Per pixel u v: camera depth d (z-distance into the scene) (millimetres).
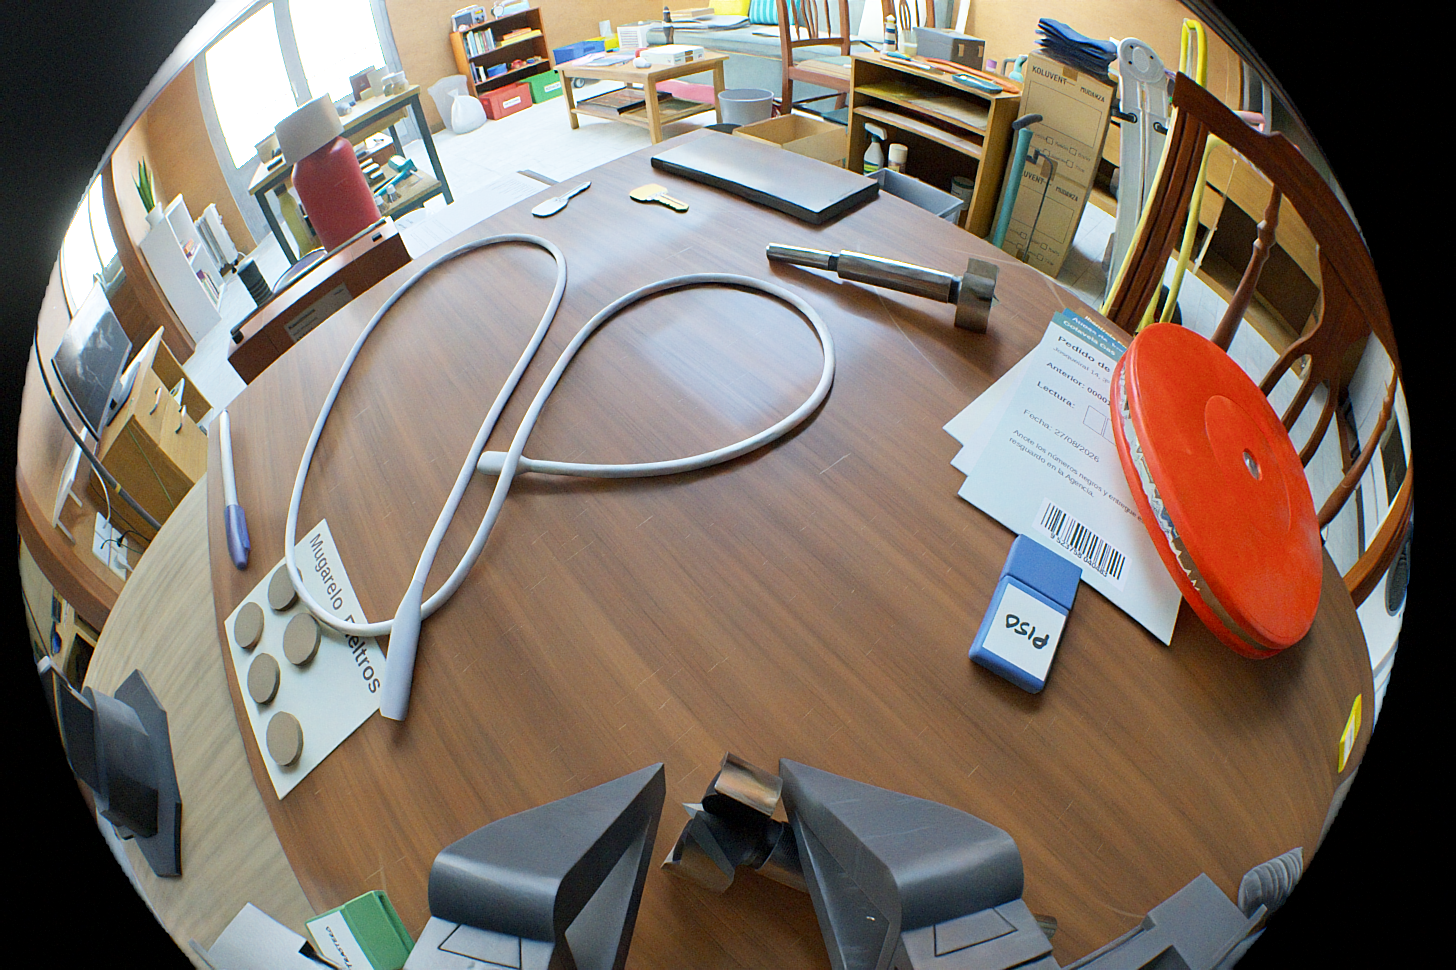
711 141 345
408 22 2122
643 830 104
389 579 174
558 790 134
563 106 2816
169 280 1470
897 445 191
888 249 264
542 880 55
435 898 50
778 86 2331
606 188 327
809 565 168
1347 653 98
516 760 139
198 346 1836
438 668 155
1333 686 95
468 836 64
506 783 135
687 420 204
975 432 191
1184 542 130
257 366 338
